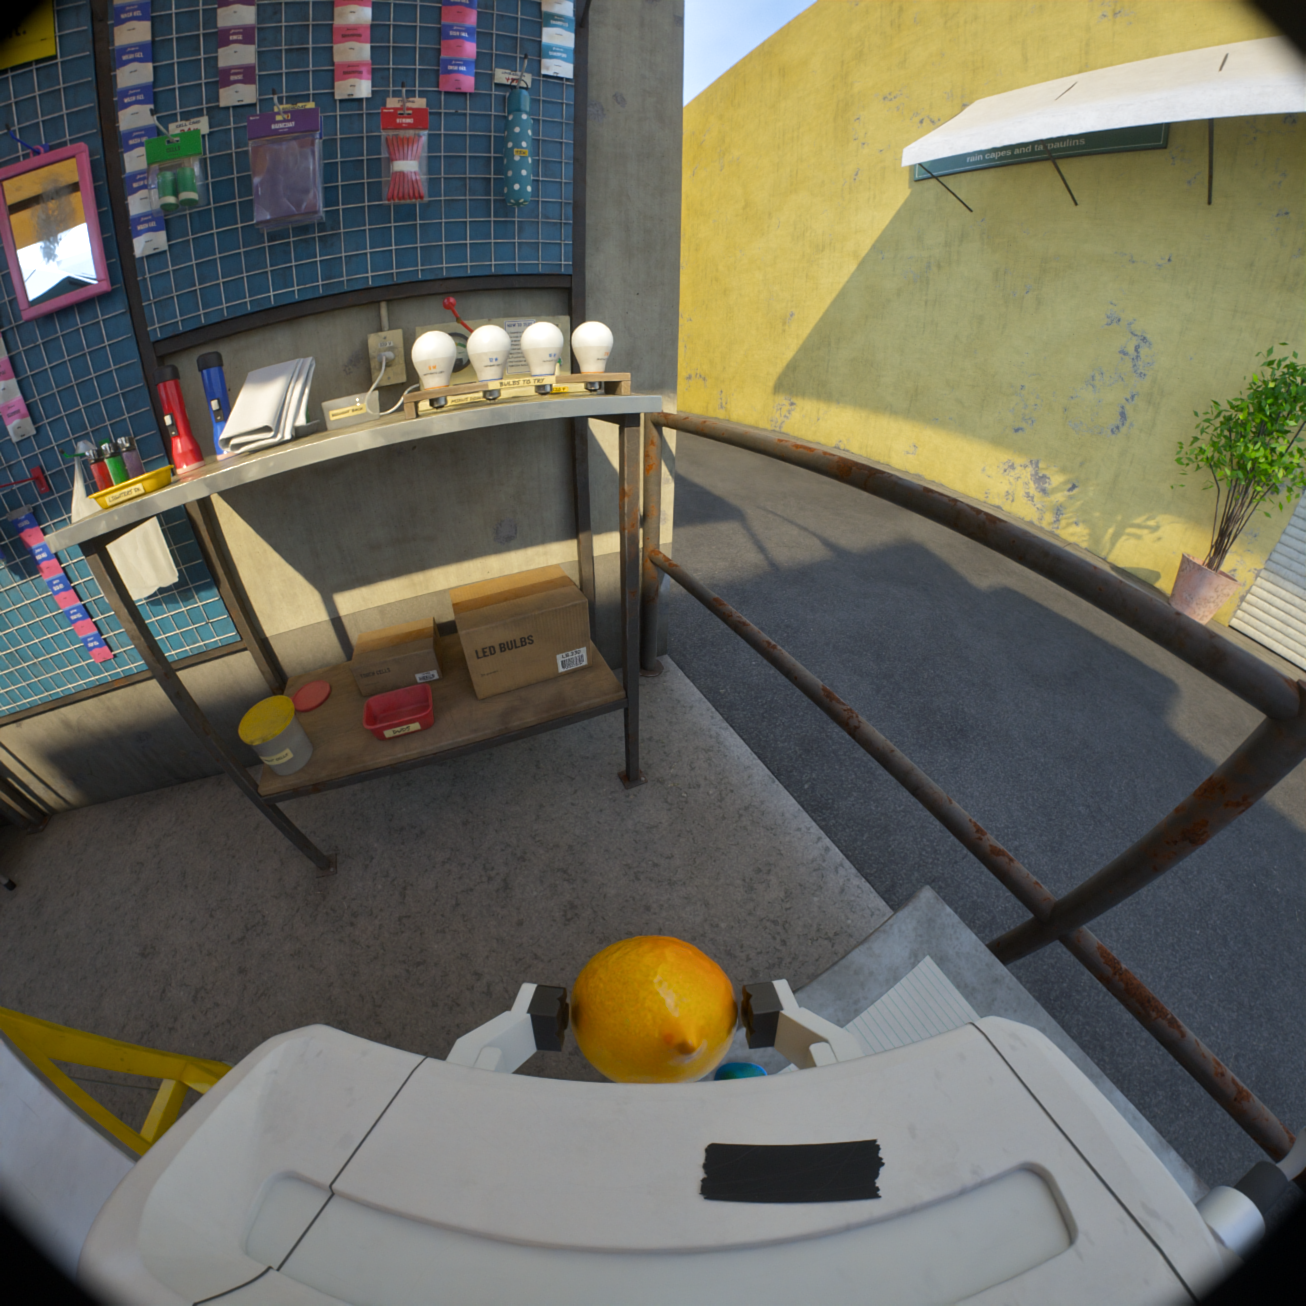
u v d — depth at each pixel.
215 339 0.458
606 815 0.963
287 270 0.454
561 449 0.975
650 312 0.869
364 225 0.477
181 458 0.457
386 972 0.580
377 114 0.354
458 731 0.760
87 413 0.354
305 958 0.556
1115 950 0.481
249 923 0.577
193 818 0.747
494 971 0.625
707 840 0.906
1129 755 0.946
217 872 0.648
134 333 0.349
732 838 0.908
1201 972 0.347
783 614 1.738
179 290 0.361
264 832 0.779
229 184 0.307
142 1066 0.175
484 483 0.932
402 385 0.725
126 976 0.366
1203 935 0.407
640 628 1.385
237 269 0.402
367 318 0.612
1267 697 0.130
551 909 0.753
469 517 0.958
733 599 1.833
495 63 0.368
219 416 0.475
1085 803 0.835
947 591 1.981
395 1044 0.466
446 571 0.998
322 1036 0.059
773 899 0.772
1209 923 0.420
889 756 0.572
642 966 0.106
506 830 0.909
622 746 1.150
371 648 0.830
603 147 0.581
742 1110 0.053
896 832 0.882
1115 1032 0.346
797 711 1.264
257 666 0.808
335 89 0.289
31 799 0.512
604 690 0.873
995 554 2.548
